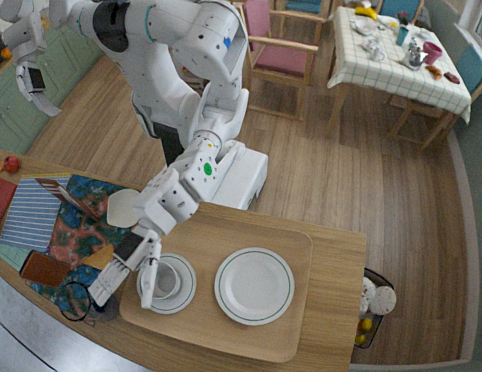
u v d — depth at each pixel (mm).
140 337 494
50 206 677
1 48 1604
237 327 499
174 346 484
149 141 1982
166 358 469
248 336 488
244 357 467
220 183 1320
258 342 480
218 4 426
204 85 2093
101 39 495
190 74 2057
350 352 451
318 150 1843
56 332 487
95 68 2674
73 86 2500
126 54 533
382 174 1707
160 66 611
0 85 1523
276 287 535
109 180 717
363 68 1249
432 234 1440
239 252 570
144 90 661
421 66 1237
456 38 1611
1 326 474
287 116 2011
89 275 570
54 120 2251
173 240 610
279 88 2218
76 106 2323
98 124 2142
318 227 610
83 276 569
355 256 564
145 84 629
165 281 548
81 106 2312
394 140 1861
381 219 1535
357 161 1776
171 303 518
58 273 536
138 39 468
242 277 552
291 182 1719
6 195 709
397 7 1813
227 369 455
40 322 497
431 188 1617
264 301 521
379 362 1083
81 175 734
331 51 2534
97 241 618
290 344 469
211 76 519
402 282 1310
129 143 1988
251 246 593
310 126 1967
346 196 1639
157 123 851
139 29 441
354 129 1934
